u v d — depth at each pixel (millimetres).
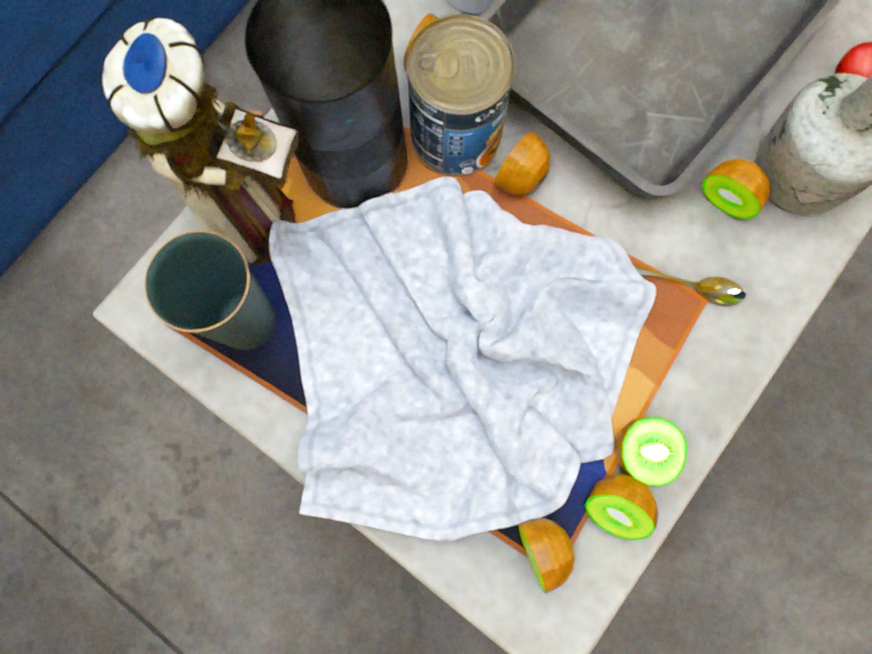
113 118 1590
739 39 735
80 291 1590
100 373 1550
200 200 516
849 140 601
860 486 1473
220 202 555
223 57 1708
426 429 651
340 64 646
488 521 612
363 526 642
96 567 1464
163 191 1638
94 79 1476
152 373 1548
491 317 621
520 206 702
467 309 673
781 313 677
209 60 1707
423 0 755
